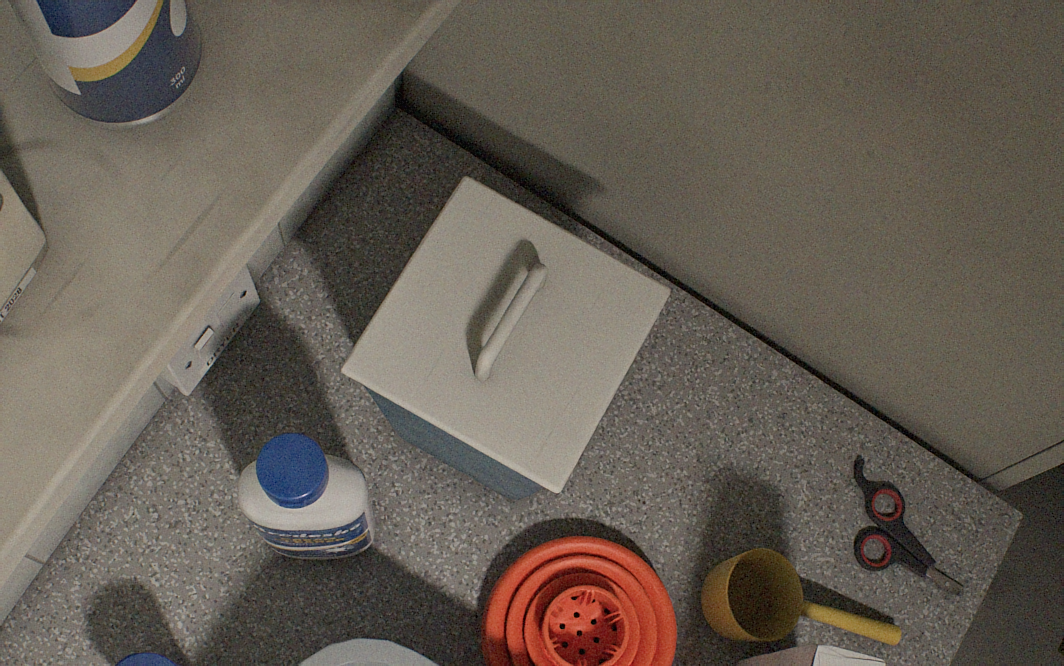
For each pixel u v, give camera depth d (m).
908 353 0.870
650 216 0.913
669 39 0.709
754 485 0.921
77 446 0.364
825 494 0.928
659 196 0.879
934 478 0.947
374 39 0.418
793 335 0.949
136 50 0.356
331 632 0.840
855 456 0.941
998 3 0.540
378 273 0.918
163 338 0.378
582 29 0.750
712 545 0.903
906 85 0.626
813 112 0.692
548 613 0.822
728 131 0.758
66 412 0.366
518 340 0.735
